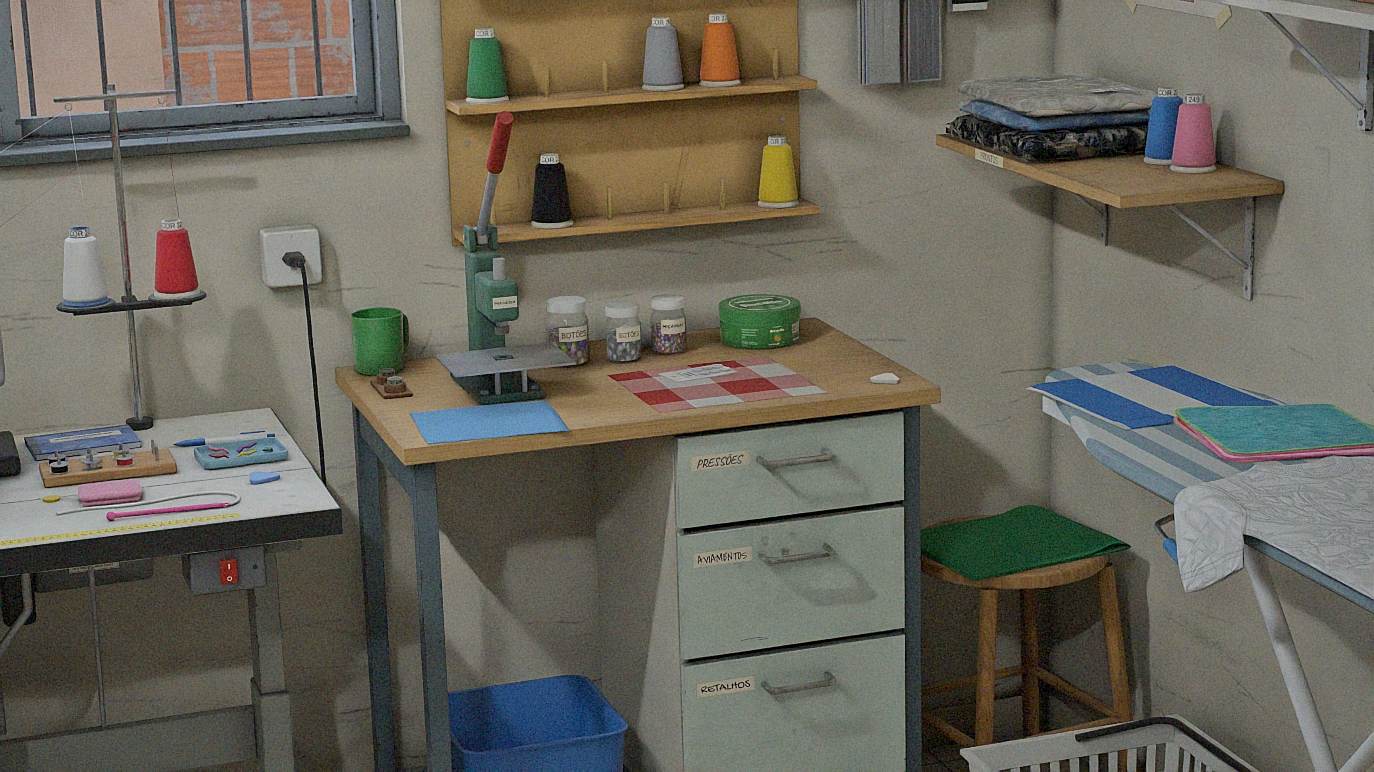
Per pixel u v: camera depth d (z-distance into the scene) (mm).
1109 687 4226
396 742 4079
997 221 4213
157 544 3236
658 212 3978
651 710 3827
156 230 3765
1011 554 3977
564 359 3645
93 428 3720
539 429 3492
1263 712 3749
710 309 4082
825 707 3737
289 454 3554
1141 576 4075
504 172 3906
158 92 3566
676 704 3697
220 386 3851
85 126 3775
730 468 3598
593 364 3851
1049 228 4247
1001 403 4294
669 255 4038
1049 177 3660
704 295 4073
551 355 3671
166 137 3766
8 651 3839
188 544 3250
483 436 3464
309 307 3724
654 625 3764
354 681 4031
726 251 4068
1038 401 4316
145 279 3777
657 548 3706
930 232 4177
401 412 3606
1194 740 3876
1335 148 3409
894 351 4206
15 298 3722
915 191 4151
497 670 4107
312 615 3983
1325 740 2977
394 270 3897
